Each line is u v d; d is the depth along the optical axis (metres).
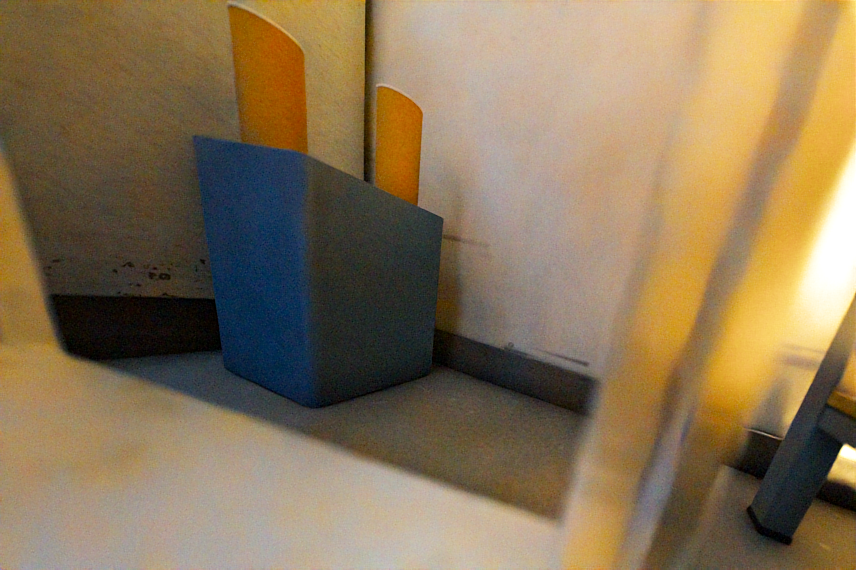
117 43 0.307
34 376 0.125
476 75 0.491
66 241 0.311
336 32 0.478
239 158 0.309
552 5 0.435
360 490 0.108
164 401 0.143
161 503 0.087
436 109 0.526
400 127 0.399
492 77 0.483
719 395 0.063
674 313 0.061
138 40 0.318
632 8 0.405
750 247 0.056
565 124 0.463
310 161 0.291
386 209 0.382
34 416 0.106
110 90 0.311
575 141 0.464
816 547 0.338
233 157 0.311
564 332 0.539
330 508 0.098
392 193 0.419
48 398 0.115
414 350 0.503
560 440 0.439
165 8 0.328
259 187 0.308
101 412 0.115
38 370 0.130
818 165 0.050
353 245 0.354
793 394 0.443
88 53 0.295
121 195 0.334
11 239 0.143
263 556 0.079
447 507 0.110
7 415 0.103
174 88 0.348
